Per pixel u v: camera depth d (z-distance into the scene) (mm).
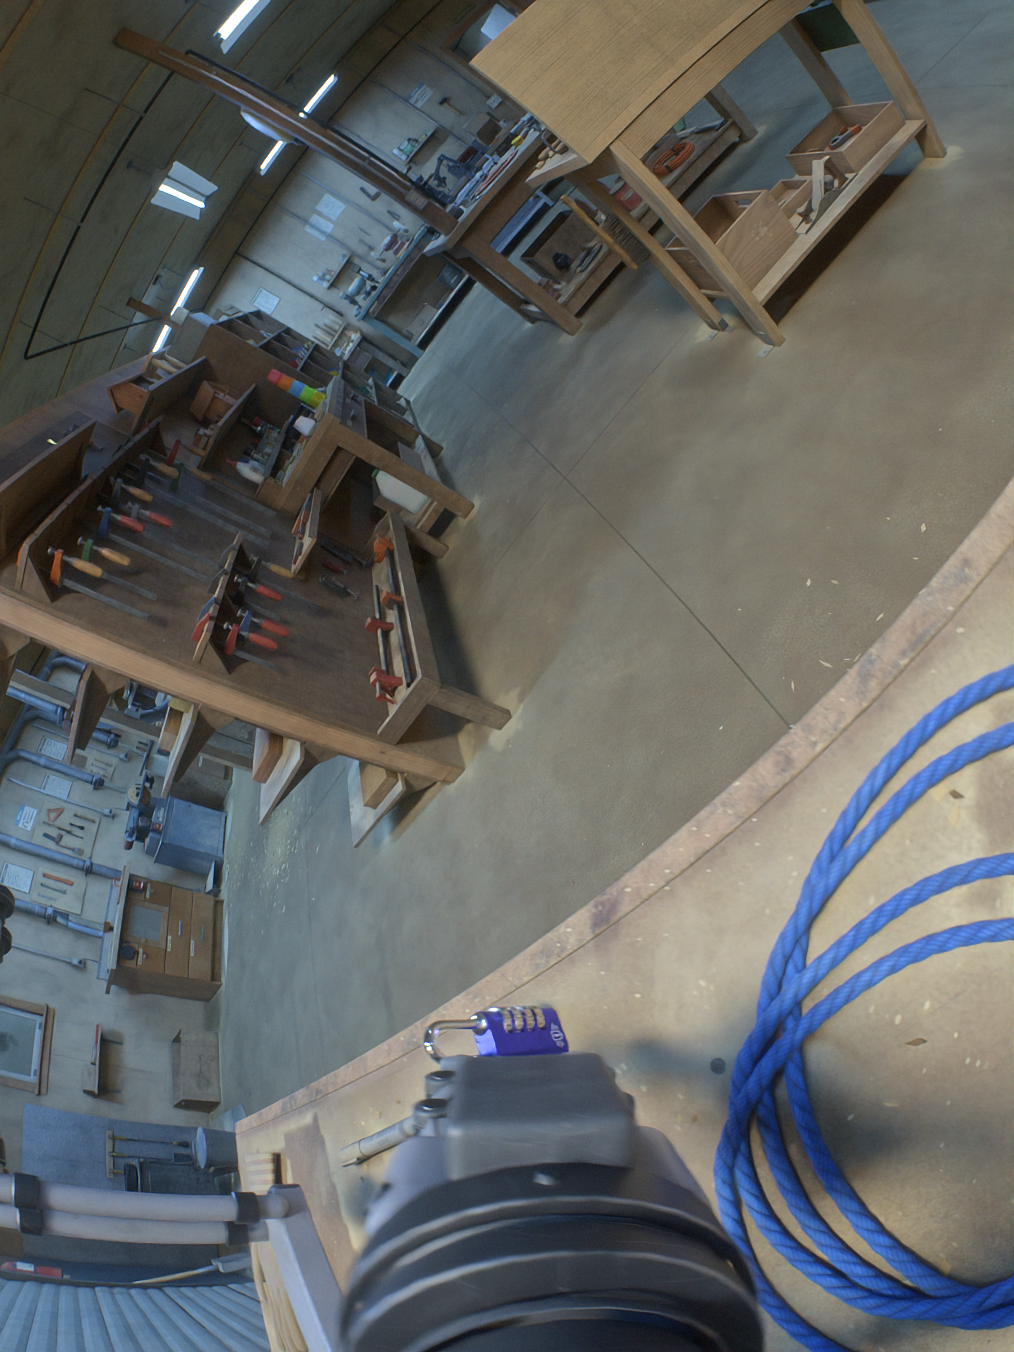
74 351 2965
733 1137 152
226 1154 2149
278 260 4826
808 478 1252
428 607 2694
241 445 2706
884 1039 143
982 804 151
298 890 2759
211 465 2305
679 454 1671
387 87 3876
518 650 1959
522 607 2041
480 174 2354
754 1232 134
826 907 183
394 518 2525
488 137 4544
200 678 1383
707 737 1238
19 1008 2474
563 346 2704
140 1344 502
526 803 1630
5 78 678
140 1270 1521
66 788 4074
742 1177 146
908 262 1149
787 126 1870
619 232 1436
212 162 3045
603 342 2373
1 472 1229
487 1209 54
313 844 2797
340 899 2334
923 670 186
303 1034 2180
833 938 175
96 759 4528
